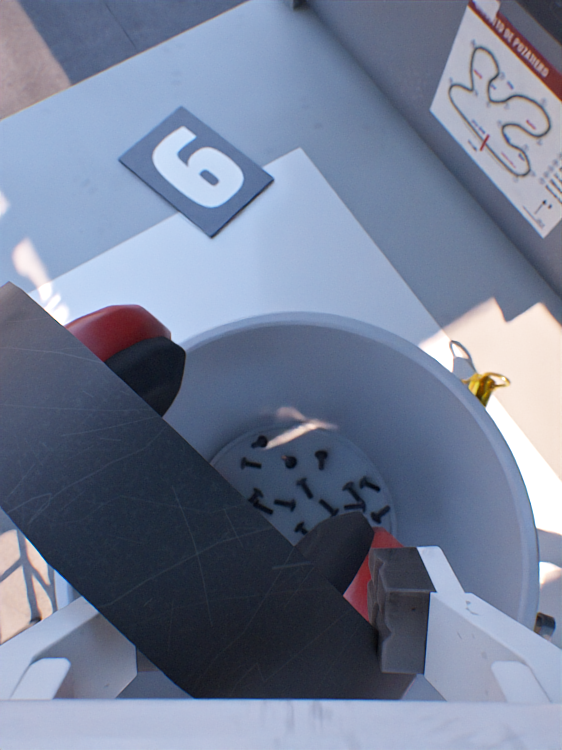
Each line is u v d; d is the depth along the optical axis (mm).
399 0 573
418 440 404
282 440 548
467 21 508
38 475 85
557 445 552
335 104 683
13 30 2021
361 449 536
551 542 522
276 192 643
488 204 622
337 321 330
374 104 682
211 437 487
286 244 621
